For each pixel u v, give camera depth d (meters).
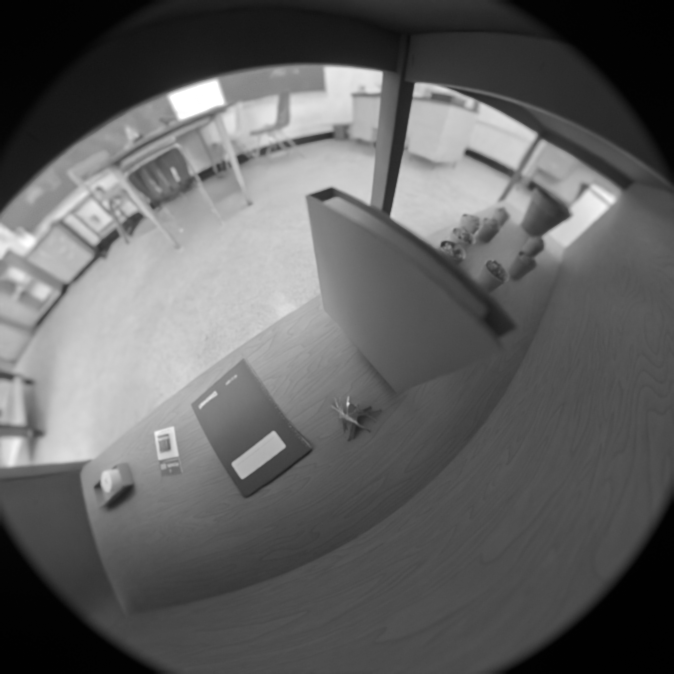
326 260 0.266
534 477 0.123
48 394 0.604
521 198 1.338
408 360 0.242
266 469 0.309
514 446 0.192
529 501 0.104
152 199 0.706
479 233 0.561
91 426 0.534
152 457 0.312
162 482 0.287
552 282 0.478
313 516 0.271
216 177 1.749
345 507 0.277
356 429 0.344
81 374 0.672
